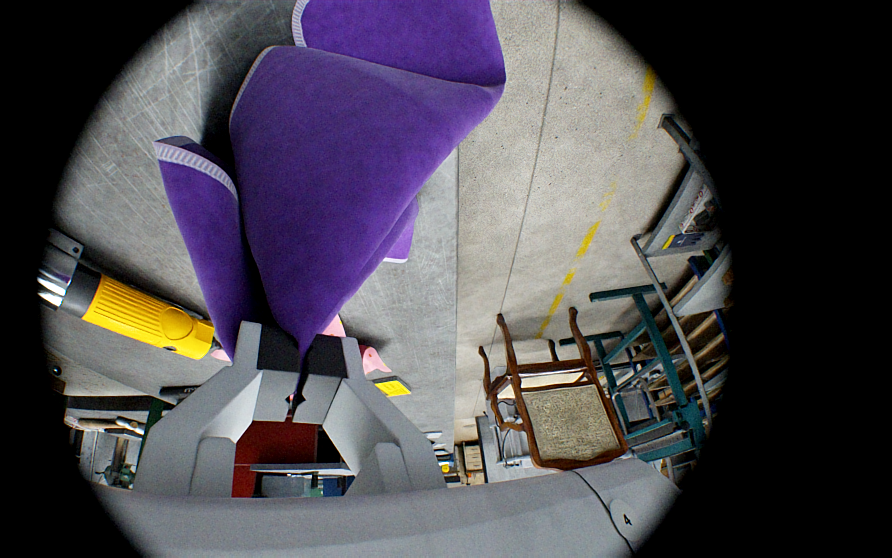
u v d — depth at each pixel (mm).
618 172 1147
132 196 180
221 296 82
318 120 95
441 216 210
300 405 74
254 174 94
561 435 1632
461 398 3973
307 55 109
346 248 80
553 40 765
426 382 523
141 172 166
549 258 1610
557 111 949
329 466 567
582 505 54
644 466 73
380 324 340
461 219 1359
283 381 68
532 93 902
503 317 2067
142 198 182
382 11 111
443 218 212
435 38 120
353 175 86
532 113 959
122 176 167
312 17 112
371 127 92
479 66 128
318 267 77
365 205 83
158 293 272
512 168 1142
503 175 1169
